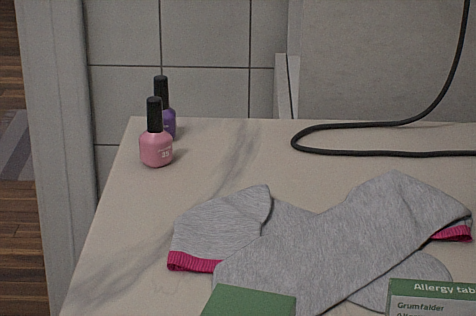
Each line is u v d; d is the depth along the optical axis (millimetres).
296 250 669
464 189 778
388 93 978
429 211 715
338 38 949
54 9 1326
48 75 1387
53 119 1424
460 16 934
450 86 972
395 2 928
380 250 667
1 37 3981
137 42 1362
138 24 1348
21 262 2191
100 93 1405
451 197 731
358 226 705
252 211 725
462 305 543
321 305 603
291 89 1179
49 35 1353
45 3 1330
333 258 658
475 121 992
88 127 1412
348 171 810
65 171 1459
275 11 1332
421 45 950
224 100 1405
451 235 687
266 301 520
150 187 775
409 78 969
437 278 635
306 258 658
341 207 737
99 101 1412
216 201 712
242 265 648
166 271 647
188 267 643
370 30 943
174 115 861
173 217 724
